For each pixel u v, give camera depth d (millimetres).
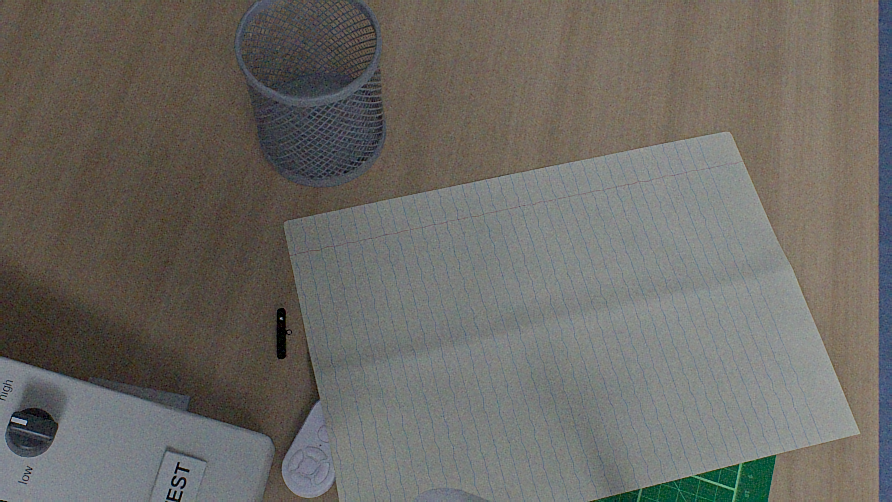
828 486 539
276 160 613
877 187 622
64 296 573
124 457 480
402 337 567
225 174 611
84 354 558
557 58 658
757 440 545
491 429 543
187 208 600
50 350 558
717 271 590
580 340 568
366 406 542
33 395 471
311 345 562
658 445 543
